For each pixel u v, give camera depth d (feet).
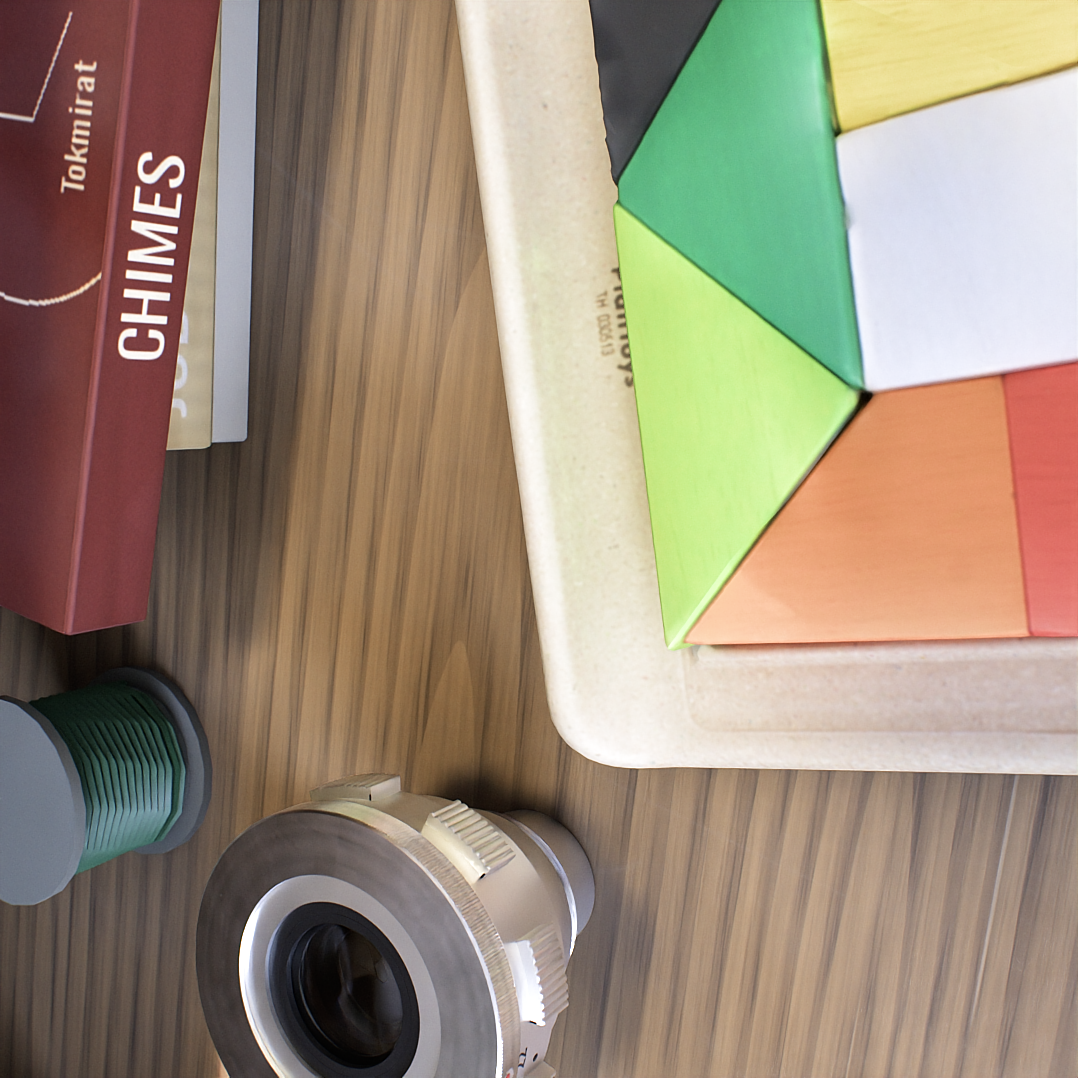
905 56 0.622
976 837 0.732
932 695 0.696
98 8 0.733
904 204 0.628
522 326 0.779
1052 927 0.715
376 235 0.910
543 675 0.874
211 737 1.046
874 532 0.656
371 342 0.922
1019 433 0.609
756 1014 0.815
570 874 0.845
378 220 0.908
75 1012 1.172
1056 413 0.598
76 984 1.167
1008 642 0.664
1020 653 0.664
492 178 0.777
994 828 0.727
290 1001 0.739
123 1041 1.141
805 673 0.738
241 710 1.025
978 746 0.682
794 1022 0.802
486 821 0.765
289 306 0.958
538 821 0.869
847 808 0.771
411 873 0.674
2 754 0.968
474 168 0.863
